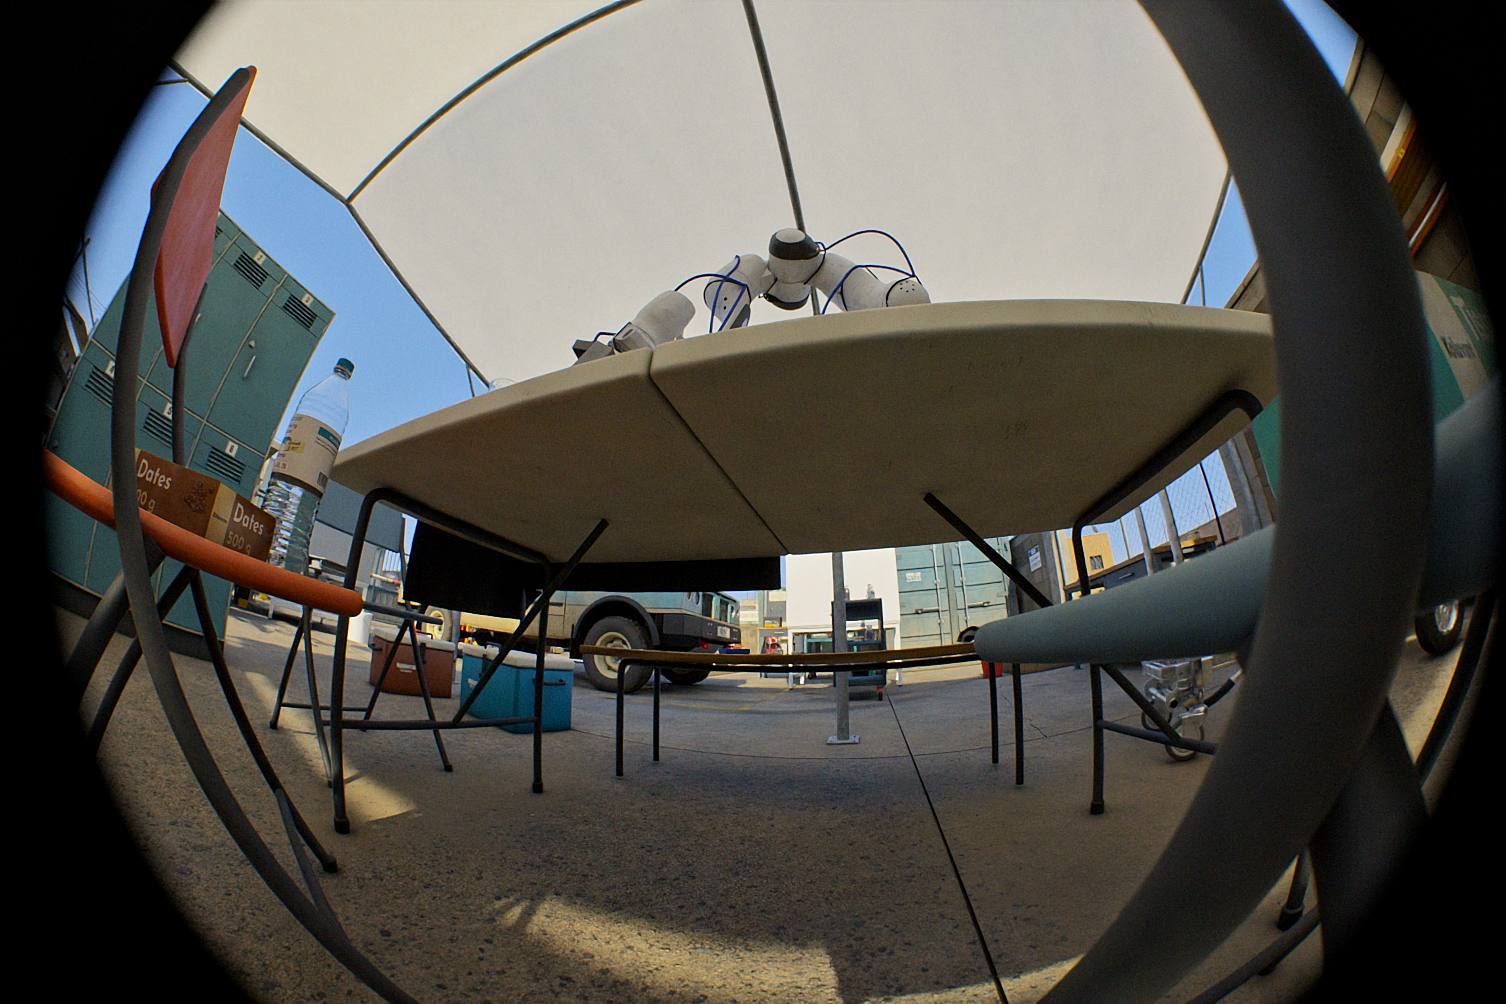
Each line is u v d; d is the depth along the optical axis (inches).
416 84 39.10
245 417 33.43
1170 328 10.83
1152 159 50.46
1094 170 56.87
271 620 82.13
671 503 27.32
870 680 128.68
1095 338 11.92
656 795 38.97
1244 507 67.27
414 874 12.49
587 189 70.08
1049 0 31.15
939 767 46.83
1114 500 25.48
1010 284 86.79
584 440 19.12
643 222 78.72
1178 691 28.53
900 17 41.82
